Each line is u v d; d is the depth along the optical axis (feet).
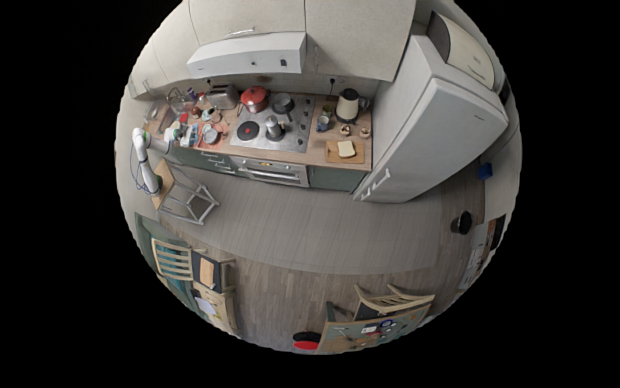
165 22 1.256
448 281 4.831
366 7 1.753
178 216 4.608
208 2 1.476
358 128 4.631
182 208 6.520
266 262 5.847
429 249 5.829
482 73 1.538
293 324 4.539
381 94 4.002
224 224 6.390
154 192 3.023
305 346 2.870
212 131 4.508
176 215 4.508
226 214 6.567
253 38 2.290
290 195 6.945
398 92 2.824
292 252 6.053
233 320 3.938
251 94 4.466
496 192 5.398
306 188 7.058
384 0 1.558
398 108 2.819
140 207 4.544
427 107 1.872
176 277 3.027
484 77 1.566
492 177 6.107
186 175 5.476
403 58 2.494
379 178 4.219
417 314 2.720
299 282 5.537
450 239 5.878
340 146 4.236
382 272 5.617
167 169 4.025
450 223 6.204
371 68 2.784
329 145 4.390
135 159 4.511
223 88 4.477
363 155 4.285
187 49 2.390
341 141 4.287
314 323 4.602
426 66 1.727
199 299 3.327
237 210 6.656
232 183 7.104
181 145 4.065
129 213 3.201
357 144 4.399
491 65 1.347
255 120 4.727
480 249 4.540
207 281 4.019
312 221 6.547
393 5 1.593
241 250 5.991
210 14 1.767
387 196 5.712
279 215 6.627
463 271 4.840
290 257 5.969
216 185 7.050
